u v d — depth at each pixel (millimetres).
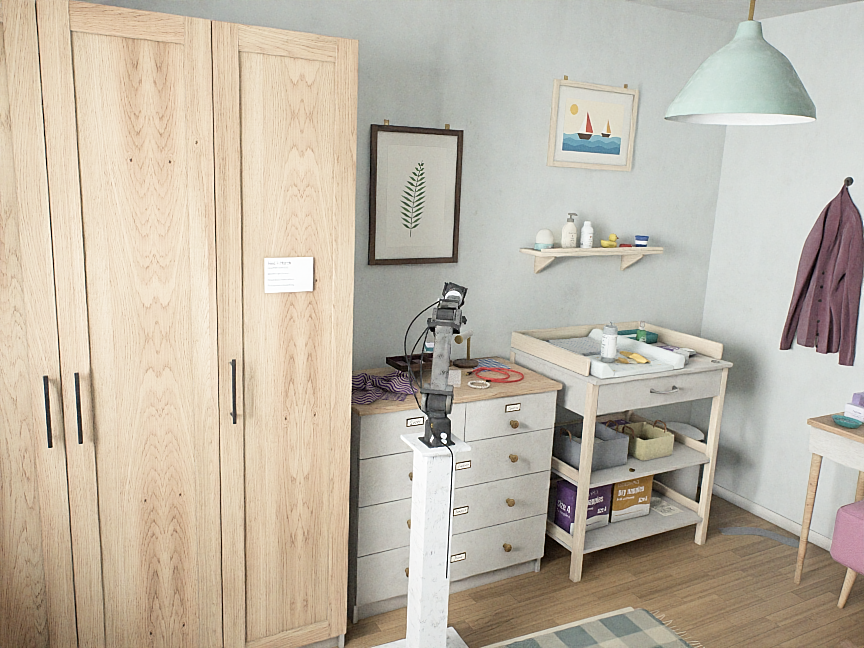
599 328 3589
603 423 3564
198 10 2463
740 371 3802
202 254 2047
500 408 2822
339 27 2705
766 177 3598
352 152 2200
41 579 2025
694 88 1534
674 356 3091
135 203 1944
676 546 3402
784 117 1659
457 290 2473
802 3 3230
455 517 2824
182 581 2225
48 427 1905
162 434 2104
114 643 2162
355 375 2754
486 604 2877
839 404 3342
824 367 3394
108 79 1855
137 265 1978
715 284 3907
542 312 3446
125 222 1942
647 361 3087
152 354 2045
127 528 2111
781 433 3614
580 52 3249
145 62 1887
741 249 3750
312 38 2073
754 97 1449
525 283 3363
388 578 2728
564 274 3464
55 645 2072
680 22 3492
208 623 2287
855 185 3215
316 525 2411
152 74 1901
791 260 3507
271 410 2251
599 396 2911
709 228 3878
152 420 2082
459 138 3020
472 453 2800
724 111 1466
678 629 2768
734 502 3874
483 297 3265
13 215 1815
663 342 3567
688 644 2677
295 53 2059
